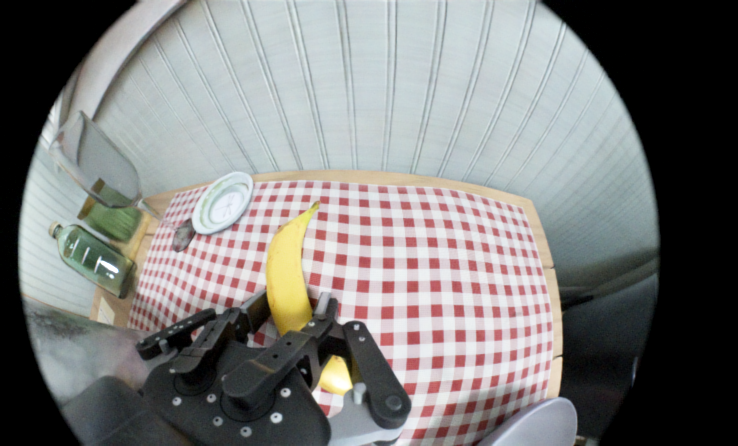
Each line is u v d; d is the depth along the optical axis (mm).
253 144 208
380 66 107
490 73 77
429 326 131
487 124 127
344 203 188
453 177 213
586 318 121
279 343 67
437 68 95
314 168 246
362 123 171
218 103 143
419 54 88
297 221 163
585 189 109
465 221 164
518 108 92
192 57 79
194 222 178
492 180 193
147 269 191
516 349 105
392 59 99
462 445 79
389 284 149
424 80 110
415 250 159
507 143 135
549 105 65
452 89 109
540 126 92
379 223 174
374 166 228
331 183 202
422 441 89
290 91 139
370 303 145
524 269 134
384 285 150
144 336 105
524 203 168
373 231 171
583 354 93
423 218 171
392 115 155
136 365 70
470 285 139
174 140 182
